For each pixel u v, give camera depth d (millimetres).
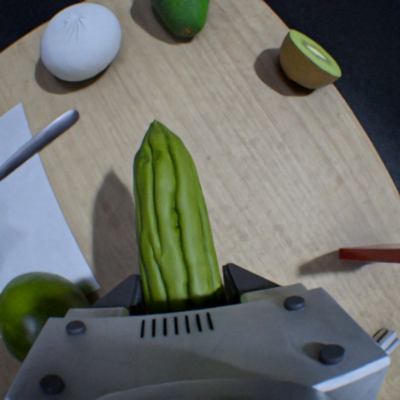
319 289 84
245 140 241
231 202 232
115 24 203
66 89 232
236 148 239
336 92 259
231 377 53
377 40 1125
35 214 212
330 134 251
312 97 255
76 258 211
